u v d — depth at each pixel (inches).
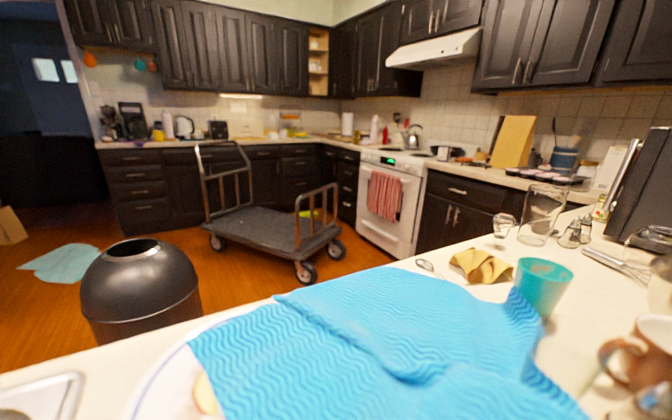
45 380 12.85
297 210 72.80
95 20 89.67
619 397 13.14
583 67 54.79
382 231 97.71
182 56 103.54
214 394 11.94
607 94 61.59
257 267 91.21
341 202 123.18
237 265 91.94
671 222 25.61
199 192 112.66
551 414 9.56
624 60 49.91
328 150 125.52
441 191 75.31
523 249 27.61
